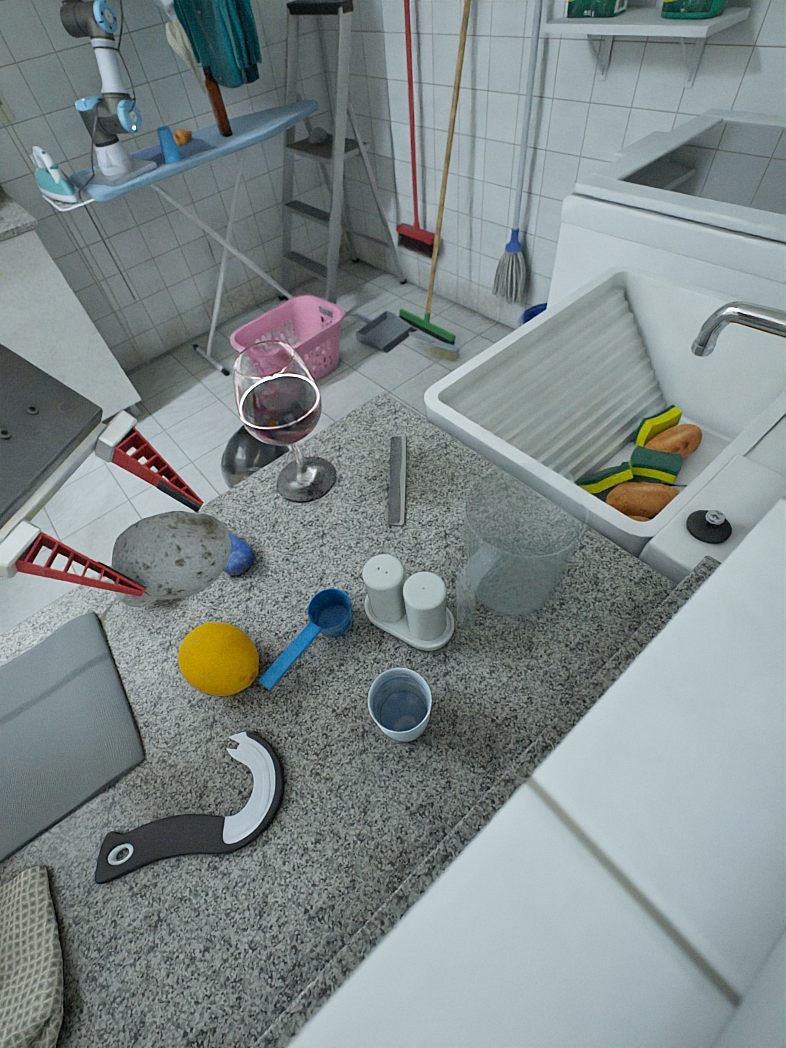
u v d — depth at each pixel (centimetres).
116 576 29.2
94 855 46.7
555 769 14.1
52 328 188.3
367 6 203.0
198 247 249.8
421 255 263.1
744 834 12.6
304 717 52.2
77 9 151.0
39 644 60.9
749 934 11.5
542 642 53.9
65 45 180.8
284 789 48.1
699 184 129.6
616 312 101.9
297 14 206.5
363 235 276.8
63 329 190.8
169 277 249.0
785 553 17.2
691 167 125.7
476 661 53.5
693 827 12.8
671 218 101.1
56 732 54.0
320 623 58.5
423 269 268.1
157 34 195.0
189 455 214.0
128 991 40.3
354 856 44.0
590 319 99.5
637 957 11.5
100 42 154.0
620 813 13.2
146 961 41.4
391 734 46.4
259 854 45.1
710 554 58.5
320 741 50.5
